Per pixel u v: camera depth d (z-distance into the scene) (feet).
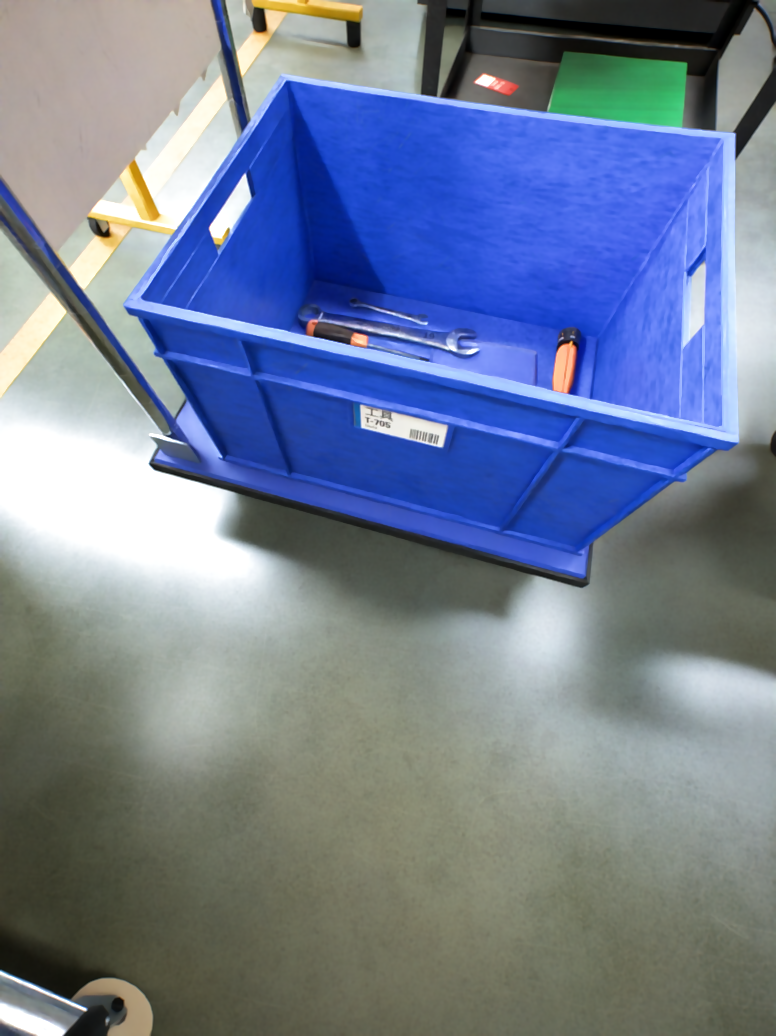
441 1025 1.742
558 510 1.651
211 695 2.215
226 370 1.424
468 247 2.128
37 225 1.185
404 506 1.962
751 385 2.925
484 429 1.318
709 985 1.783
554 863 1.928
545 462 1.395
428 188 1.945
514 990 1.777
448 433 1.408
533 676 2.229
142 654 2.298
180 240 1.395
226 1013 1.764
